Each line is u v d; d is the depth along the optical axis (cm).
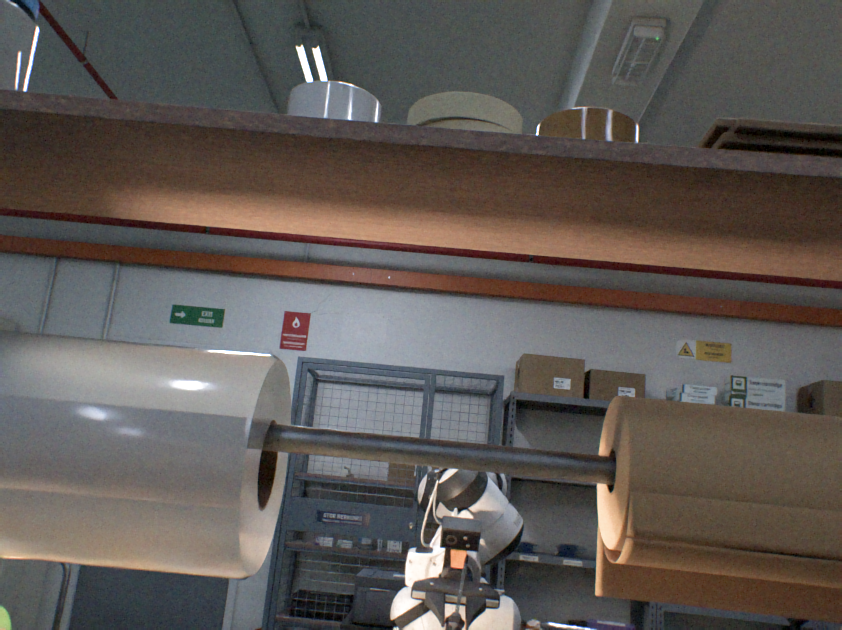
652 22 279.1
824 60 345.6
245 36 365.9
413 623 158.1
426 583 136.6
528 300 553.5
